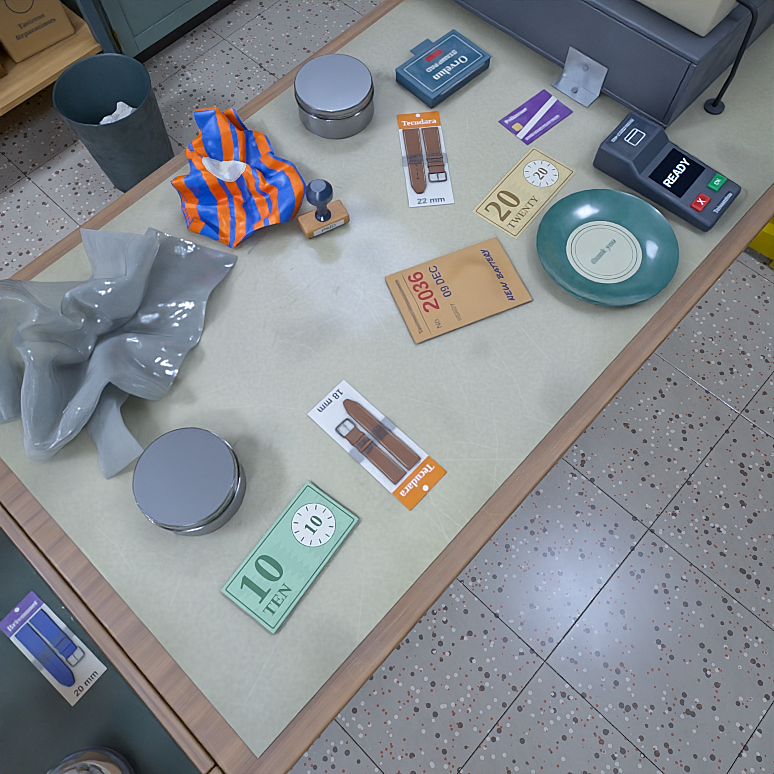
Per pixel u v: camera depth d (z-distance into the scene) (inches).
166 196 32.32
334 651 23.97
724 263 30.38
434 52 34.94
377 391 28.03
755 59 35.33
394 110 34.34
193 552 25.45
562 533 61.37
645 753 54.23
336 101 32.16
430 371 28.36
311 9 89.95
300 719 23.16
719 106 33.92
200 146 31.59
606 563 60.24
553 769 53.86
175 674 23.80
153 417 27.70
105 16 77.09
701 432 65.11
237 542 25.58
